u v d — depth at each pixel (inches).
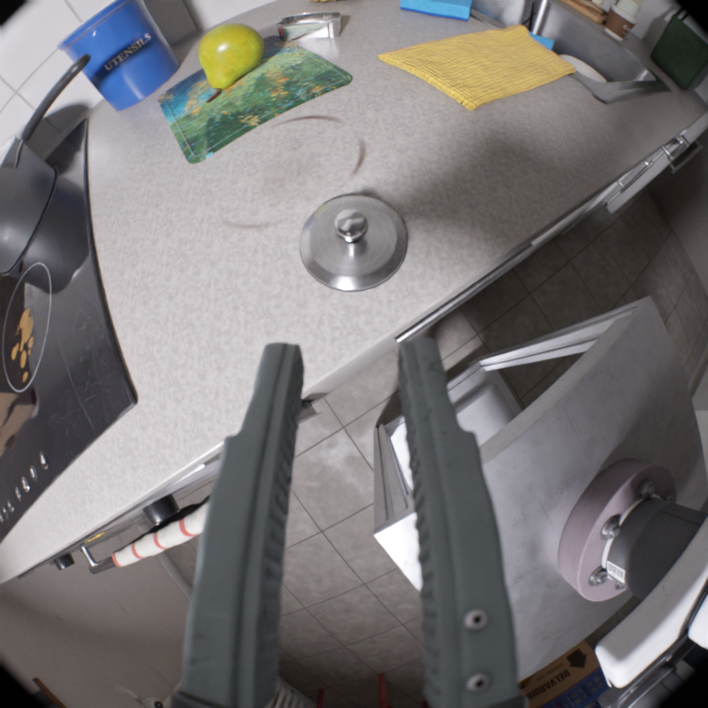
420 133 7.66
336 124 7.92
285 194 7.61
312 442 41.22
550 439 9.74
